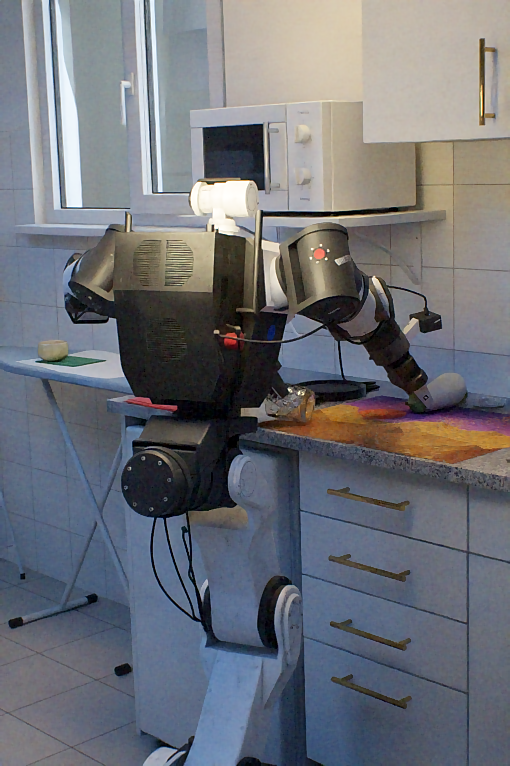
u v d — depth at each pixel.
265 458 2.715
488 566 2.354
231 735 2.394
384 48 2.697
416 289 3.122
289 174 2.873
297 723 2.853
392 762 2.612
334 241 2.167
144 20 3.833
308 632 2.743
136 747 3.211
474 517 2.361
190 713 3.041
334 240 2.167
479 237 2.967
